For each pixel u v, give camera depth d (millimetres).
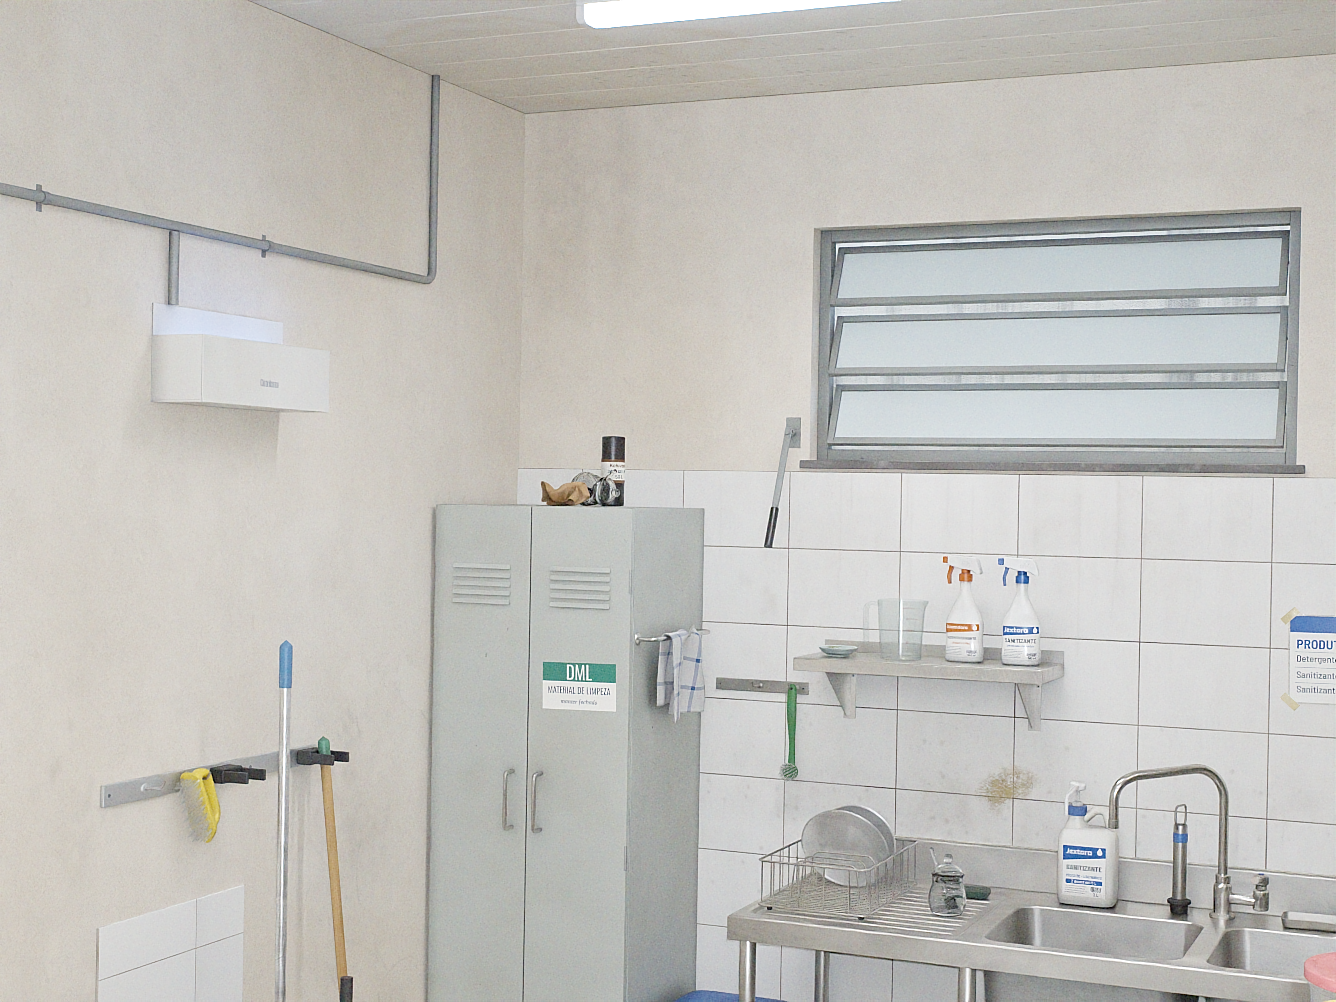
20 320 3447
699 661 4773
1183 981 3871
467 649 4738
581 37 4329
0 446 3407
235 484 4043
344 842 4452
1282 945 4211
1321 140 4365
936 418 4803
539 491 5176
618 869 4567
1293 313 4441
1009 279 4723
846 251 4930
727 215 4963
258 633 4128
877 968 4781
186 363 3747
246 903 4106
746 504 4929
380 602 4577
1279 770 4389
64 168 3545
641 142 5064
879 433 4845
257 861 4139
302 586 4277
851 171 4825
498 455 5103
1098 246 4669
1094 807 4465
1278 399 4479
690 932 4935
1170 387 4593
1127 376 6022
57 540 3546
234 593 4047
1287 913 4325
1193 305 5940
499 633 4701
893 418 4849
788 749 4880
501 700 4698
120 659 3715
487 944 4712
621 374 5085
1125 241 4639
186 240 3877
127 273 3713
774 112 4910
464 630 4742
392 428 4612
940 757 4717
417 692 4742
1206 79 4469
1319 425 4364
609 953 4575
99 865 3670
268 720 4167
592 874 4595
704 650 4976
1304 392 4378
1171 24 4116
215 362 3766
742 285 4945
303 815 4297
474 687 4729
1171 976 3881
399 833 4676
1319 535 4356
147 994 3796
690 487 4994
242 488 4066
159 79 3791
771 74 4670
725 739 4951
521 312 5208
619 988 4564
